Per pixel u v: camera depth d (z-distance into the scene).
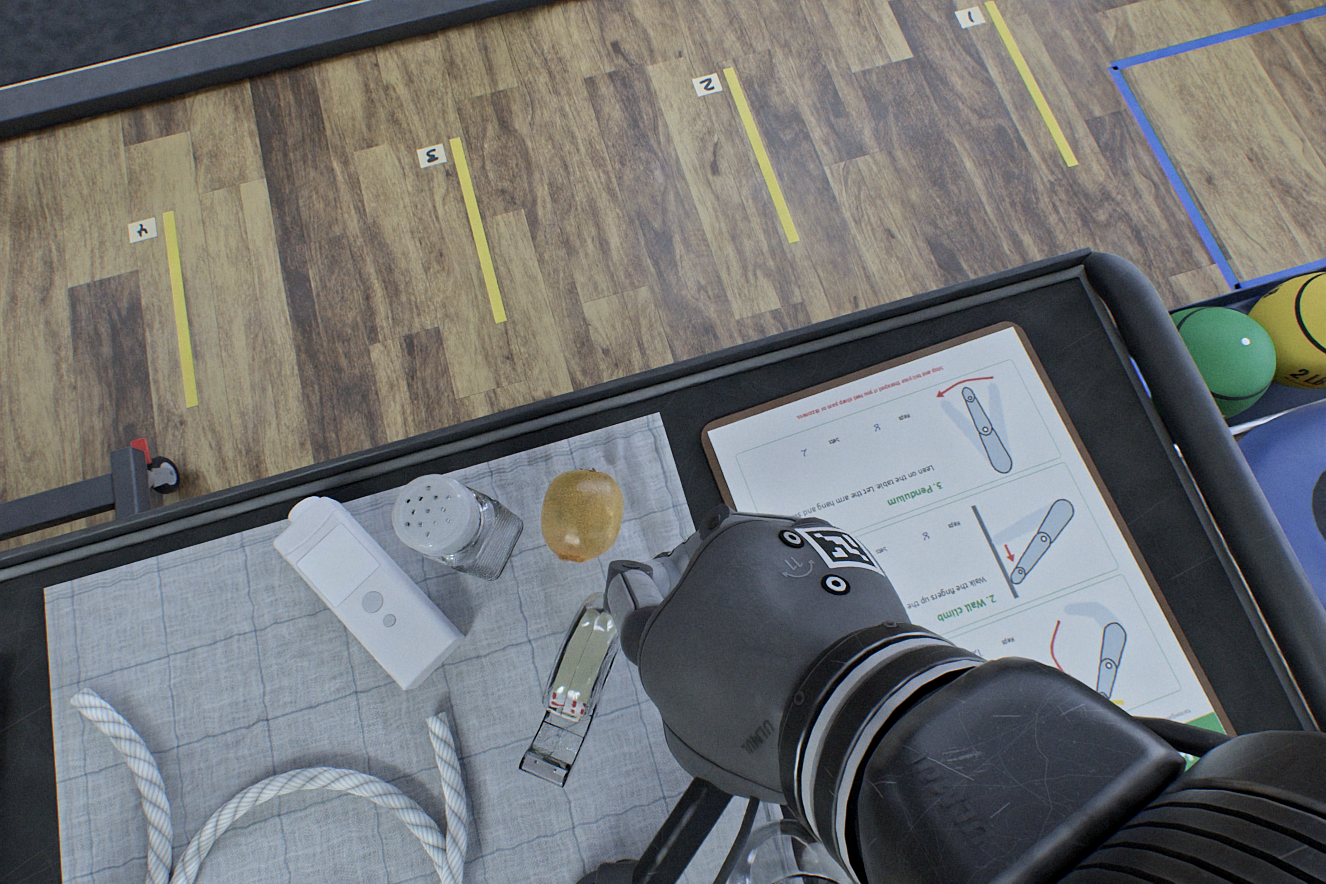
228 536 0.434
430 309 1.488
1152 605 0.413
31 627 0.423
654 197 1.549
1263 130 1.570
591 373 1.445
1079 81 1.611
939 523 0.427
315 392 1.443
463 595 0.423
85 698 0.401
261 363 1.462
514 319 1.479
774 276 1.496
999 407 0.445
